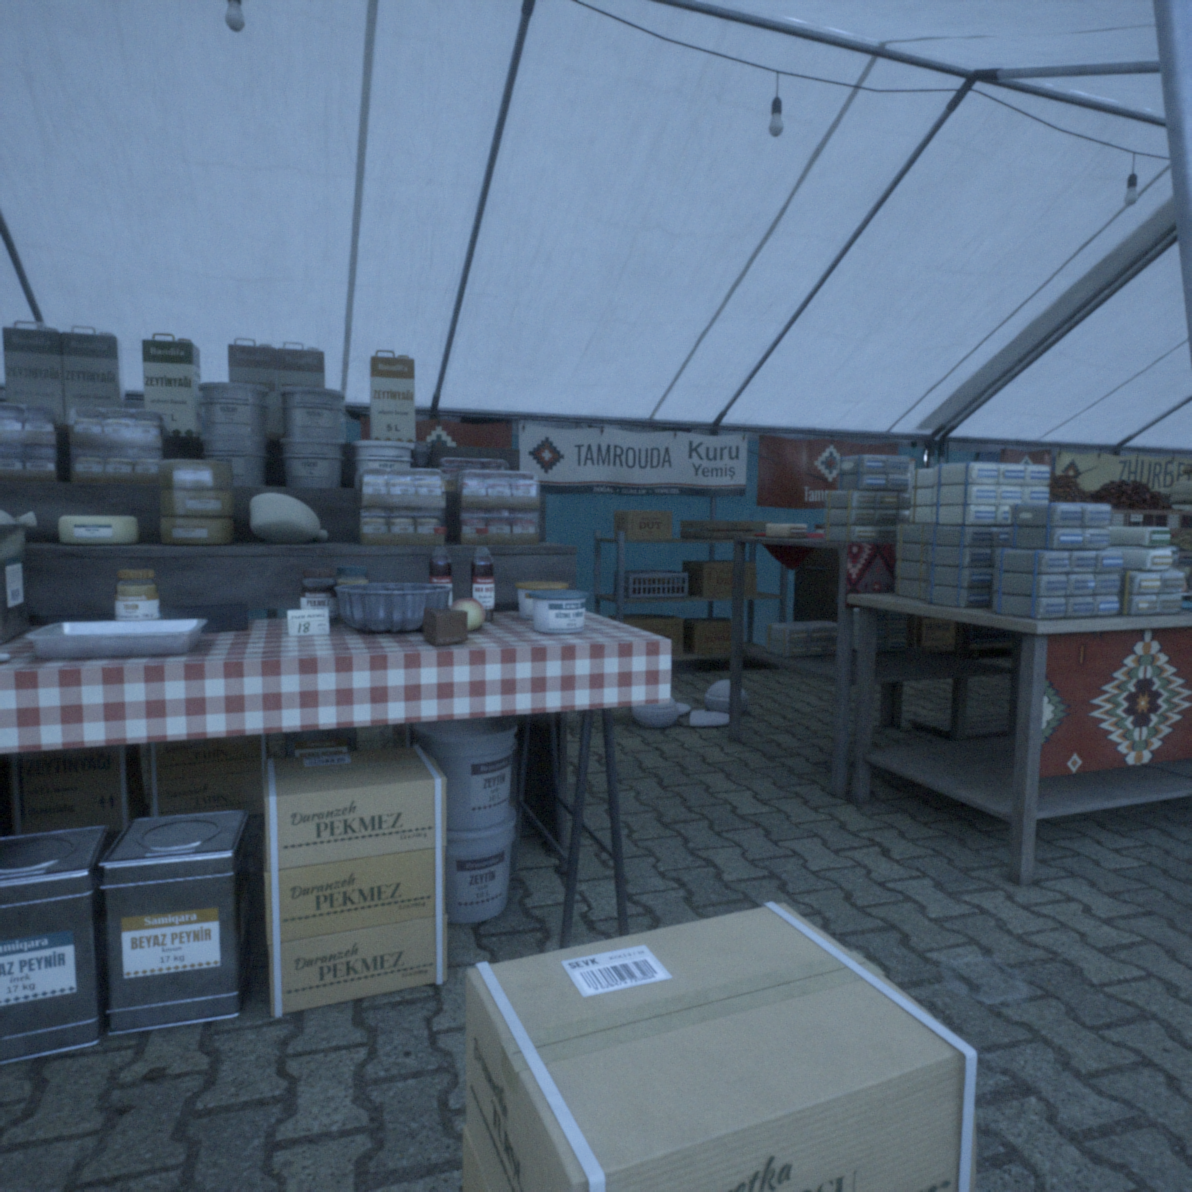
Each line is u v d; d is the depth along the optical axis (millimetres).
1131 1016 1691
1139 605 2327
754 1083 705
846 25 2927
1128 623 2289
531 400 5318
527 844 2533
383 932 1723
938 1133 746
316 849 1656
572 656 1724
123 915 1578
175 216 3611
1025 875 2284
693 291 4568
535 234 4060
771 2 2867
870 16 2713
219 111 3229
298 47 3071
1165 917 2115
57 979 1528
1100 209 4567
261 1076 1480
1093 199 4479
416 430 5142
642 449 5691
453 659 1637
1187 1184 1262
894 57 3464
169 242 3737
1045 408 6441
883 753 2918
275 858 1624
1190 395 6680
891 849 2529
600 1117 663
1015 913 2124
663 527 5160
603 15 3166
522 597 2116
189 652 1573
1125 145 4179
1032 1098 1446
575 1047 749
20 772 2496
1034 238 4656
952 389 6046
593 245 4126
